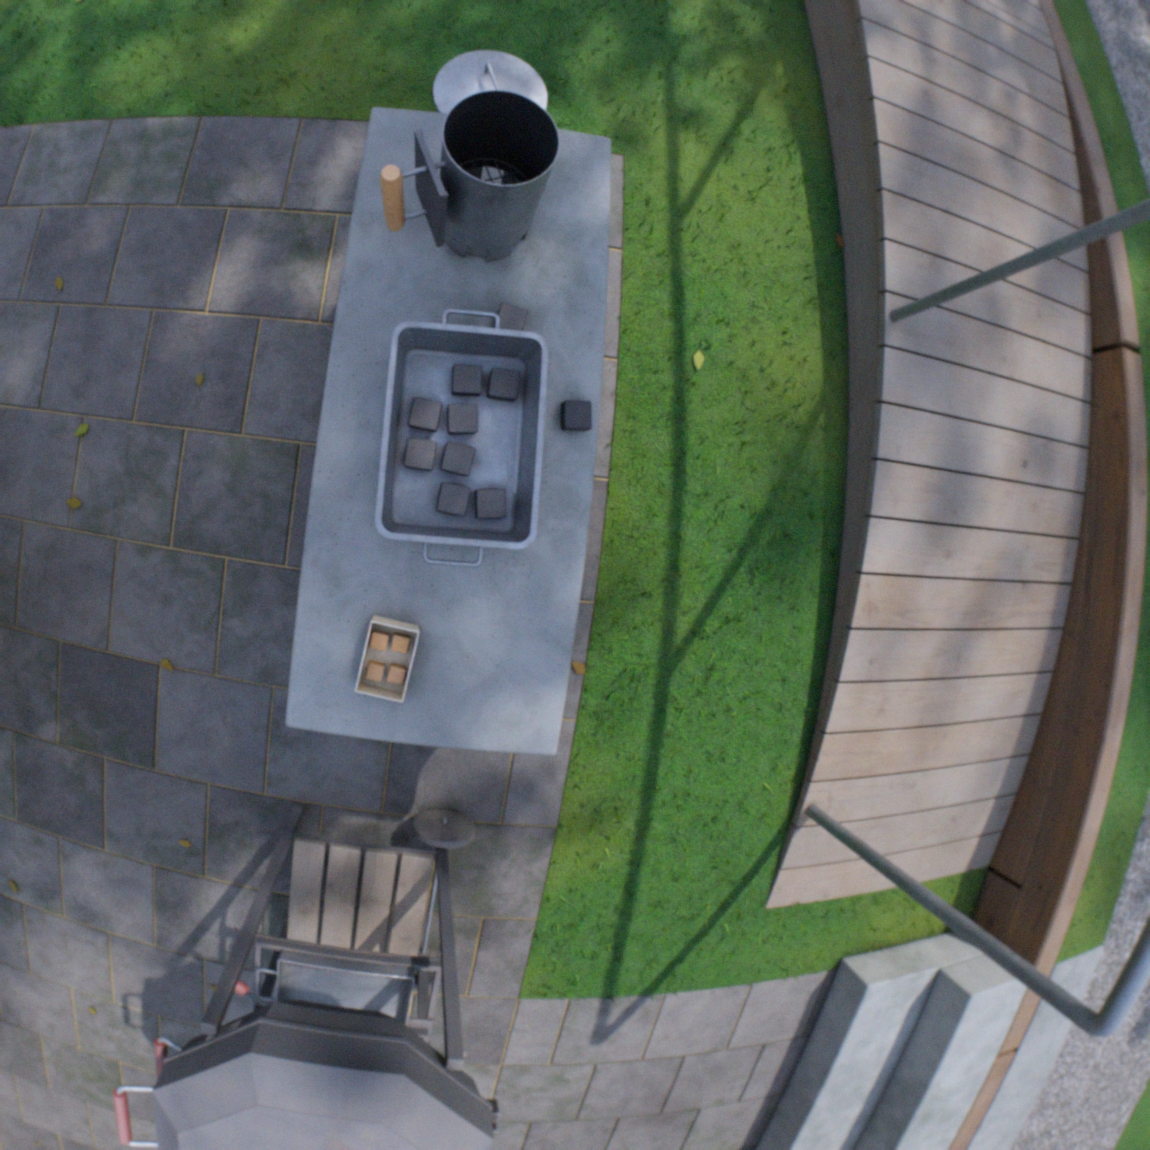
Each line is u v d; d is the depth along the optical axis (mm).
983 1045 908
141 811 1298
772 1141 1103
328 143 1451
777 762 1305
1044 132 1215
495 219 789
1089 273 1220
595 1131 1182
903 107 1226
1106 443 1164
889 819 1252
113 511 1367
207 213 1436
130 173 1448
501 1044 1227
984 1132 860
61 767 1306
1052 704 1214
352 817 1300
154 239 1430
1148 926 369
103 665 1332
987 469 1236
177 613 1345
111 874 1279
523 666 887
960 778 1248
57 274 1423
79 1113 1176
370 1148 469
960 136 1223
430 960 893
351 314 936
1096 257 1188
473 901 1276
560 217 951
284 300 1413
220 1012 621
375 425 920
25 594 1348
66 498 1371
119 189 1444
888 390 1239
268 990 991
